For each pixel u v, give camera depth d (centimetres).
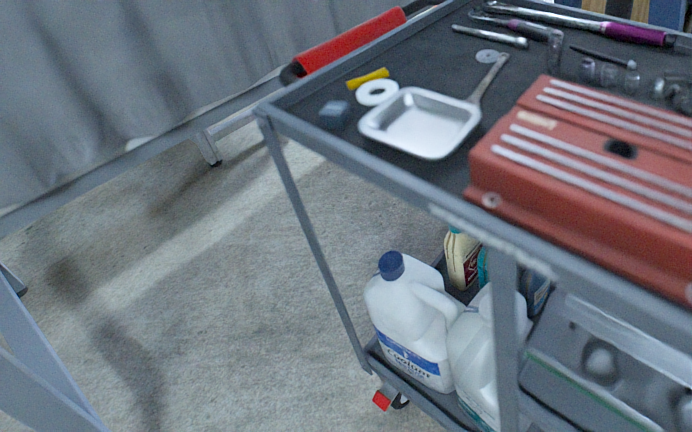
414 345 75.9
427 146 48.7
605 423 52.9
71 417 68.2
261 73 79.1
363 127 48.8
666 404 47.6
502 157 40.3
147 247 127.2
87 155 59.1
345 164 46.7
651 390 48.7
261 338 105.4
